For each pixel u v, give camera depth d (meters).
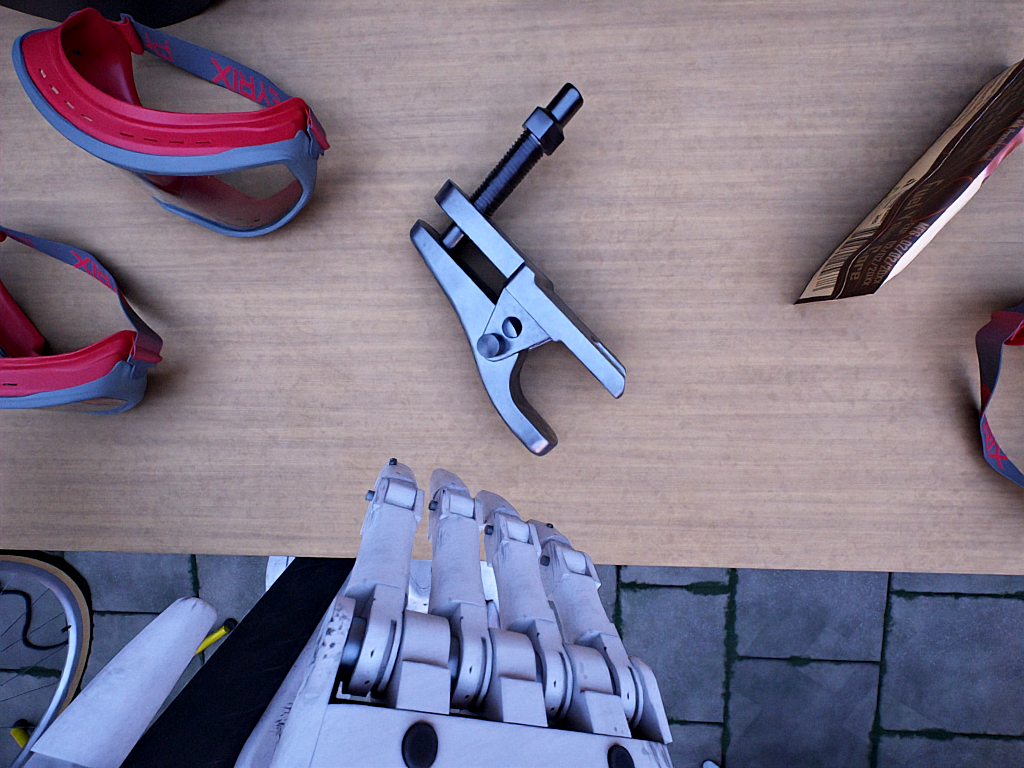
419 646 0.074
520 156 0.219
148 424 0.286
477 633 0.083
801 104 0.243
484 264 0.262
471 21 0.248
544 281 0.229
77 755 0.066
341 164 0.261
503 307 0.220
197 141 0.197
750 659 1.165
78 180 0.271
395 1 0.249
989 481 0.259
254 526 0.289
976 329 0.251
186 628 0.083
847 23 0.237
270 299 0.272
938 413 0.257
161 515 0.292
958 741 1.153
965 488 0.261
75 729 0.068
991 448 0.254
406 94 0.254
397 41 0.251
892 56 0.238
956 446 0.258
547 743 0.069
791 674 1.160
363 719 0.060
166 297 0.276
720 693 1.177
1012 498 0.260
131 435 0.287
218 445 0.285
